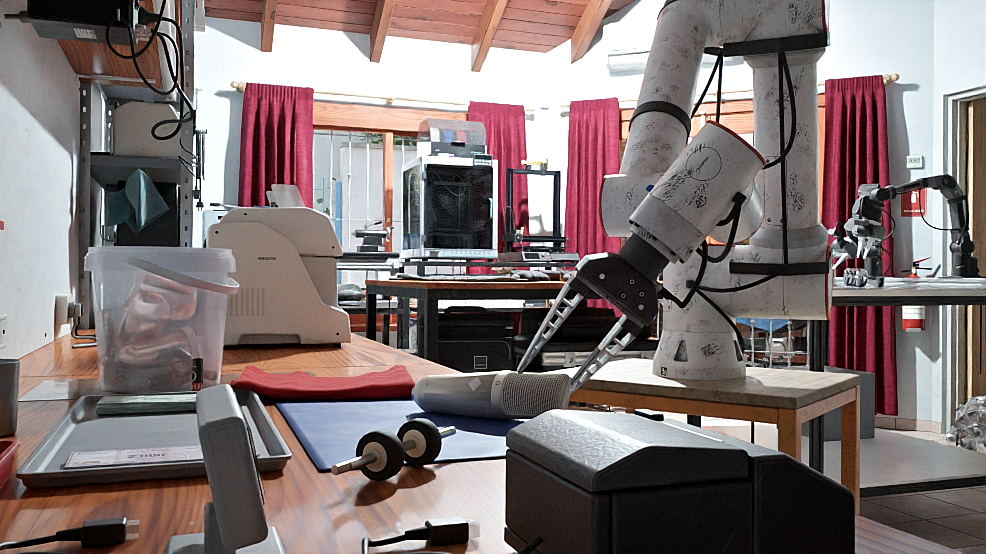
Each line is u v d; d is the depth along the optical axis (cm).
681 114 109.7
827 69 539.0
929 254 514.2
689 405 120.4
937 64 511.1
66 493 63.2
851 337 526.8
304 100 549.4
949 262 506.3
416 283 298.3
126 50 213.6
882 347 516.9
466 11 572.0
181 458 71.2
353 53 569.7
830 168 530.6
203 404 45.3
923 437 495.6
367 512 58.7
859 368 520.3
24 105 163.7
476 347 301.9
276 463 70.2
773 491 43.5
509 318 309.0
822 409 121.2
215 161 538.7
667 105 109.7
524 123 602.7
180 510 58.9
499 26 589.0
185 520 56.5
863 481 293.2
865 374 371.1
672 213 88.6
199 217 535.3
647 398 124.4
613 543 40.3
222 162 540.2
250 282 182.8
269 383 120.1
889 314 511.4
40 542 50.4
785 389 119.3
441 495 63.4
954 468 314.2
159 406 98.6
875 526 56.2
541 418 50.8
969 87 490.1
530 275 323.5
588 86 605.9
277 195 547.4
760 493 43.2
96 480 65.6
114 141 259.7
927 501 353.6
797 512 44.0
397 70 580.4
